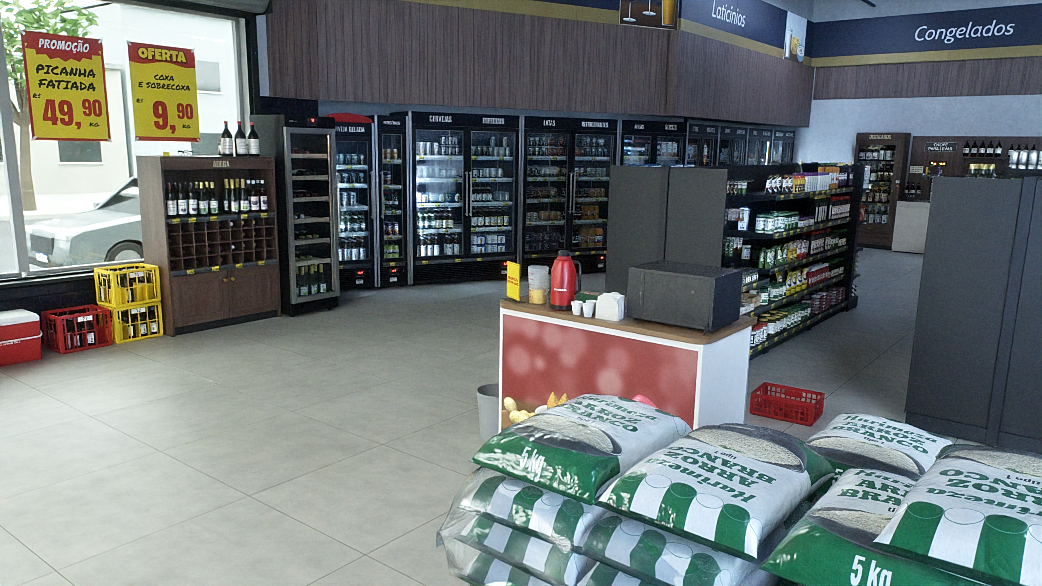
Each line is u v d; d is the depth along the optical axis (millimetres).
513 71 9210
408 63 8588
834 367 6195
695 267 3659
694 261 5602
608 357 3674
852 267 8237
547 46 9363
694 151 11778
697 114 10826
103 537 3352
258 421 4756
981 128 12911
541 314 3864
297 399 5169
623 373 3634
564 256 3832
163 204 6491
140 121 6963
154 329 6699
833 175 7533
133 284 6682
